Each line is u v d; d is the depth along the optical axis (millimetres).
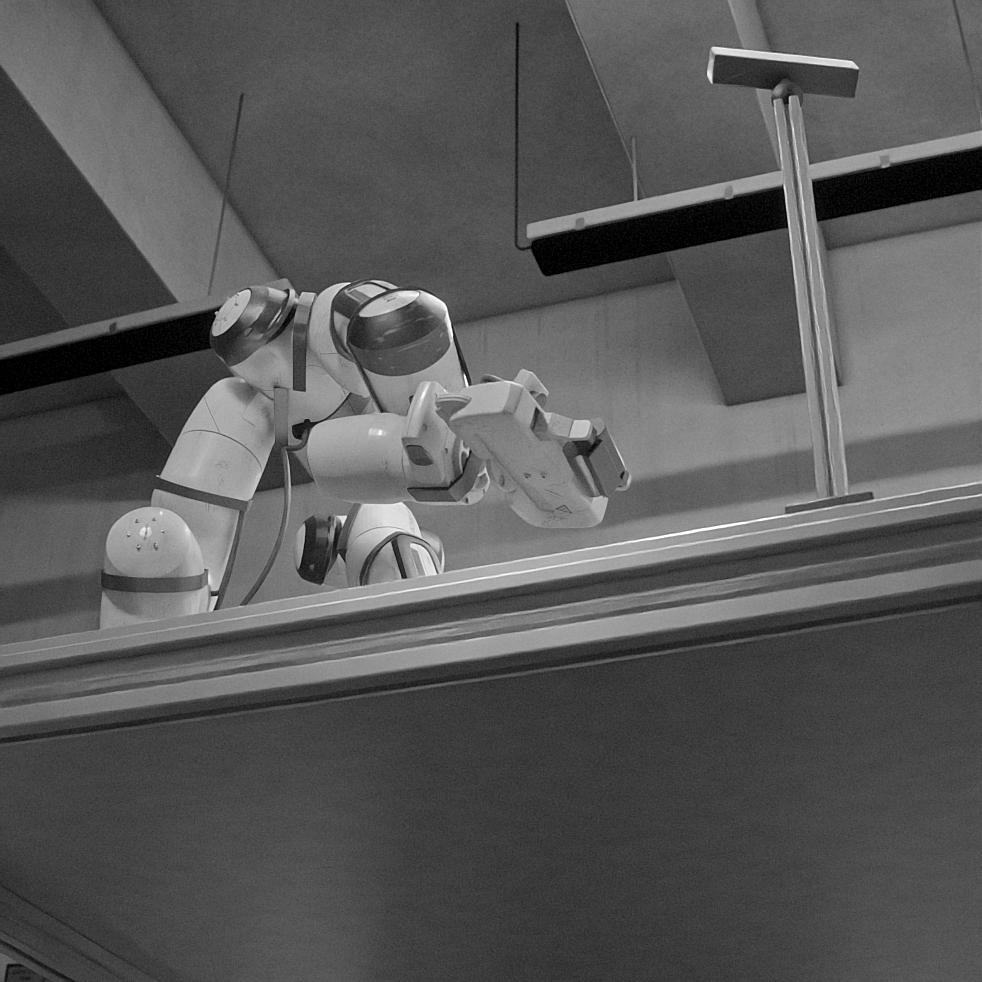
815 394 1184
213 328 1982
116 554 1805
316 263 5950
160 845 1571
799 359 5382
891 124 5304
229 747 1379
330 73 5191
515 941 1777
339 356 1824
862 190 4161
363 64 5157
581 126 5361
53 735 1270
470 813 1482
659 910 1686
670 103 4468
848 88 1373
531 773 1407
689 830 1506
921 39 4997
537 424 1475
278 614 1207
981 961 1825
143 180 5102
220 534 1957
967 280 5553
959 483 5154
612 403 5780
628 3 4181
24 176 4746
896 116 5273
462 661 1145
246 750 1383
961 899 1654
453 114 5330
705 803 1453
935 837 1515
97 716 1232
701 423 5609
